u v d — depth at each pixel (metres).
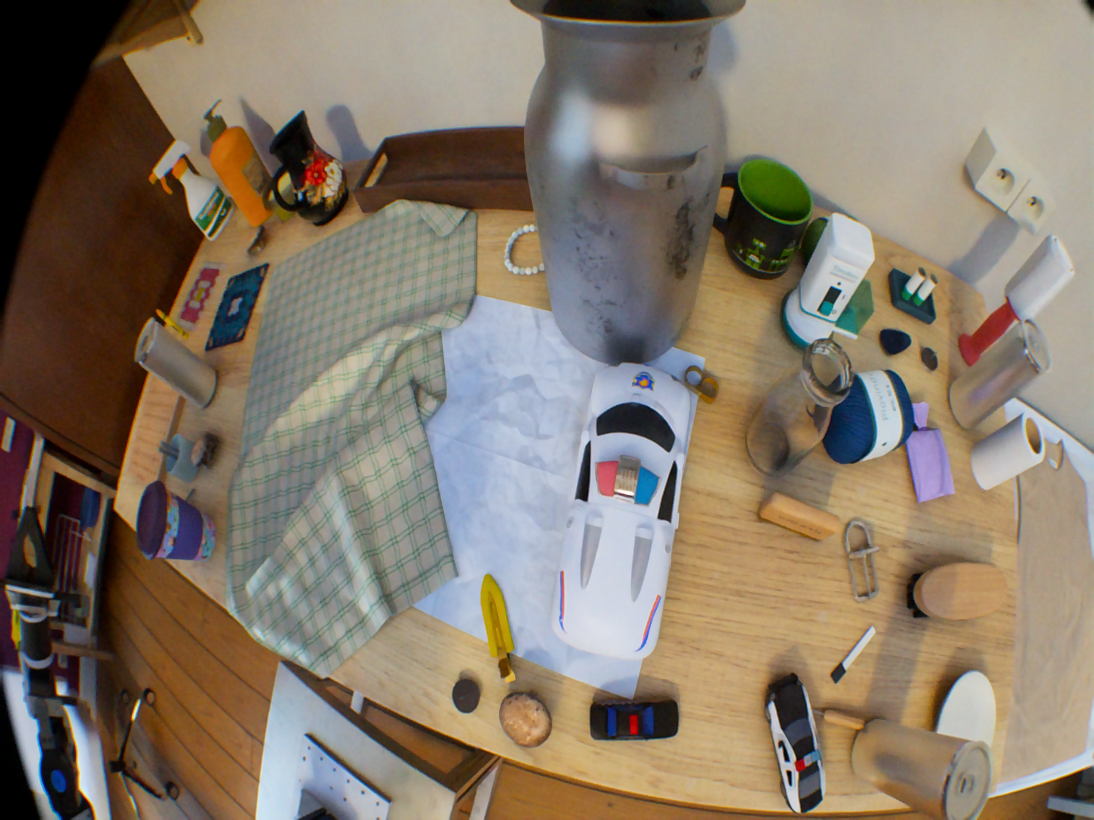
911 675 0.360
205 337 0.485
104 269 0.323
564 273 0.336
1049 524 0.535
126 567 1.163
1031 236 0.345
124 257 0.371
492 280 0.468
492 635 0.377
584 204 0.259
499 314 0.457
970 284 0.487
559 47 0.187
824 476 0.409
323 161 0.443
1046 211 0.269
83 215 0.219
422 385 0.438
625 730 0.341
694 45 0.181
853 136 0.392
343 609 0.386
